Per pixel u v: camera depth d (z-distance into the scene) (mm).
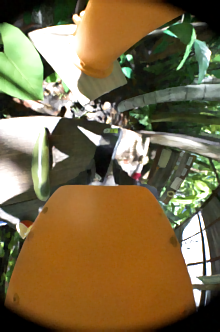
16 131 71
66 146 143
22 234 90
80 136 154
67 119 122
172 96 333
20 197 104
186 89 217
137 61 474
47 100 433
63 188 55
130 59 161
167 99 387
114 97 720
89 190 53
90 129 162
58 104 518
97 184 260
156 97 439
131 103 678
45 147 99
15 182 92
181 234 863
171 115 906
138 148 354
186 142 283
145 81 717
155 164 1198
